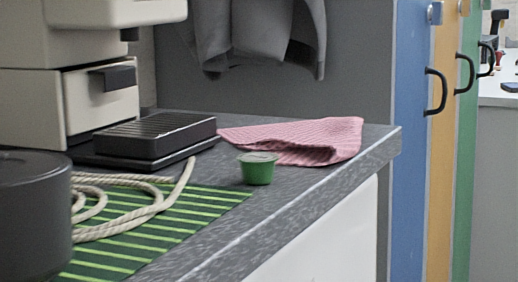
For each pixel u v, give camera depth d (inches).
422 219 62.51
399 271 56.89
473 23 76.01
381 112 51.35
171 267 20.51
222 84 56.69
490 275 89.31
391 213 53.31
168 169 30.97
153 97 59.56
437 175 66.45
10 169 19.28
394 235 54.61
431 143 63.15
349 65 51.69
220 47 49.85
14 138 33.15
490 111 85.17
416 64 56.18
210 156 33.06
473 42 76.93
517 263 87.51
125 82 33.66
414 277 61.66
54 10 30.54
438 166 66.51
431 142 63.12
